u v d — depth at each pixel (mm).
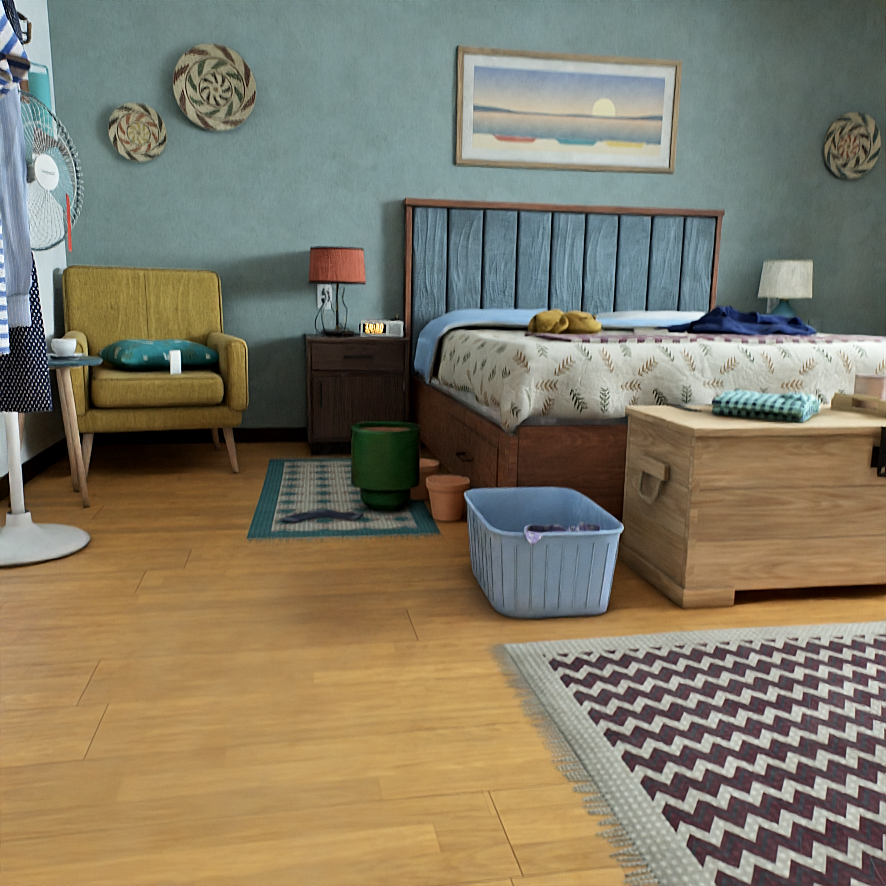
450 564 2360
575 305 4379
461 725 1470
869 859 1143
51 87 3802
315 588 2146
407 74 4108
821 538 2097
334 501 3056
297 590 2130
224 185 4040
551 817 1217
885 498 2111
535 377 2381
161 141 3934
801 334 3282
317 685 1611
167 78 3914
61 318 3866
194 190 4019
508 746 1405
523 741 1422
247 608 2002
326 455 3965
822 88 4517
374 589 2146
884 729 1490
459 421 3090
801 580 2108
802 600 2133
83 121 3881
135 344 3446
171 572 2253
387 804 1240
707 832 1189
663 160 4415
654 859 1129
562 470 2455
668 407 2345
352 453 2895
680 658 1761
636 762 1360
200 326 3928
